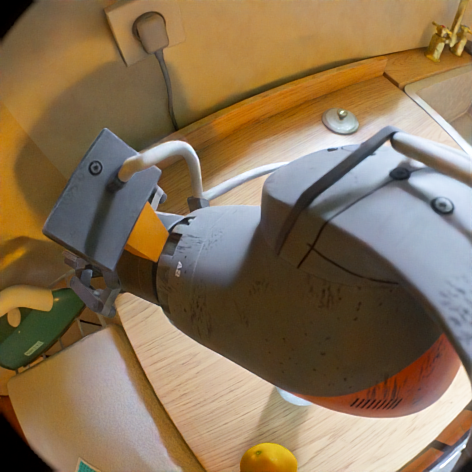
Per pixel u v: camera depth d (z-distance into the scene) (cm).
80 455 26.5
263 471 20.3
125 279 19.8
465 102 77.9
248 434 27.4
